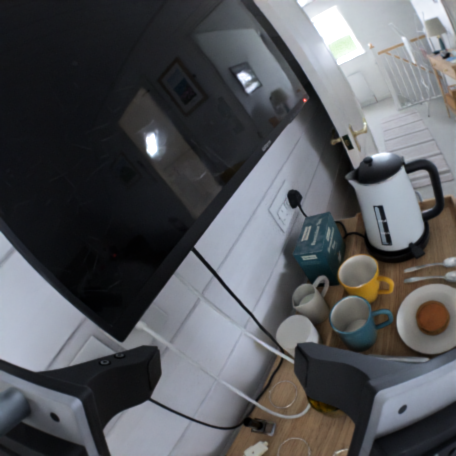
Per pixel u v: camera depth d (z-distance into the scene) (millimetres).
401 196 396
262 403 416
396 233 435
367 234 524
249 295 506
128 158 219
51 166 166
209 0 363
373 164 434
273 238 595
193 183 272
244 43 414
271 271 571
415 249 413
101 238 192
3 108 132
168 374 346
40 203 157
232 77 360
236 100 355
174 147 260
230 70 360
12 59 132
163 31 269
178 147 264
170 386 343
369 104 3732
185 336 384
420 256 394
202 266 434
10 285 216
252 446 332
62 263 165
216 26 359
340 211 974
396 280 436
